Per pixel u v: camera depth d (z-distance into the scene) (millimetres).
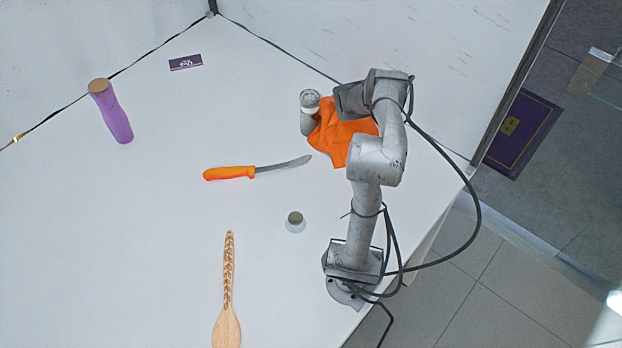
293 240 1054
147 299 970
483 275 1850
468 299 1792
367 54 1190
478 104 1052
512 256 1899
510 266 1873
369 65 1213
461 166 1179
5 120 1170
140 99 1302
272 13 1352
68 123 1248
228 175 1134
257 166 1172
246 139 1223
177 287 986
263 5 1355
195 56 1404
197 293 979
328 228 1072
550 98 2425
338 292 965
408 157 1194
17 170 1157
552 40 2701
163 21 1399
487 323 1738
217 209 1098
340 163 1160
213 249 1038
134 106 1287
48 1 1085
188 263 1018
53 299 966
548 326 1733
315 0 1192
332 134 1168
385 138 604
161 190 1127
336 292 967
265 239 1054
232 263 1006
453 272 1856
